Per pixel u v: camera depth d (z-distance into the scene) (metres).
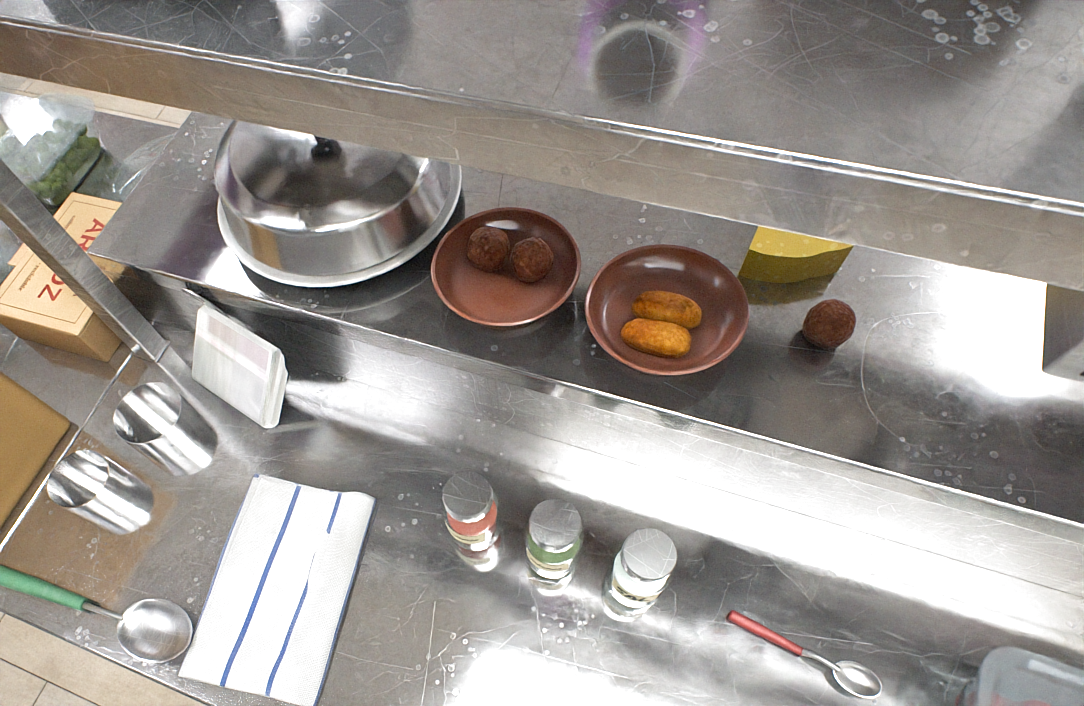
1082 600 0.587
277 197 0.602
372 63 0.307
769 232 0.593
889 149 0.254
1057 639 0.576
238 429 0.748
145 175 0.758
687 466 0.644
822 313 0.553
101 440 0.760
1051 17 0.276
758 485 0.625
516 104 0.286
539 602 0.633
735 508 0.653
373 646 0.631
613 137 0.281
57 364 0.813
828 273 0.609
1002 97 0.260
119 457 0.748
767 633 0.592
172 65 0.340
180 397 0.720
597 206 0.672
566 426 0.664
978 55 0.271
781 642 0.588
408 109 0.309
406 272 0.660
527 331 0.616
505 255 0.608
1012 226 0.251
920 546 0.614
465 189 0.700
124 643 0.644
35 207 0.599
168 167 0.760
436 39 0.310
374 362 0.697
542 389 0.611
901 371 0.561
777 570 0.624
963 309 0.581
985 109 0.258
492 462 0.700
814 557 0.626
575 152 0.295
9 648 1.583
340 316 0.645
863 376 0.563
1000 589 0.597
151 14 0.341
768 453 0.564
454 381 0.667
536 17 0.309
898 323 0.581
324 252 0.614
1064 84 0.260
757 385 0.569
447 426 0.723
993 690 0.564
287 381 0.769
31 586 0.671
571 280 0.600
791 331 0.588
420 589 0.650
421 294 0.646
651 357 0.574
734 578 0.625
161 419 0.764
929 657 0.580
